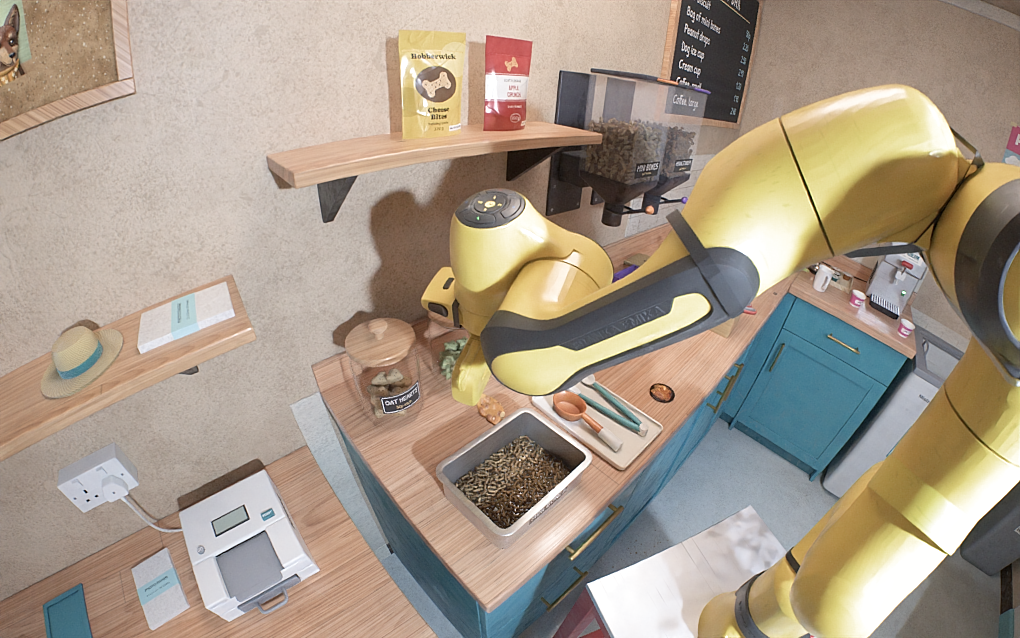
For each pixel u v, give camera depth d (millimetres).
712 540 638
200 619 461
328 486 753
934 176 152
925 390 1119
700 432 1580
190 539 510
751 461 1788
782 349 1547
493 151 612
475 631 794
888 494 240
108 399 323
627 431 773
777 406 1695
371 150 511
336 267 707
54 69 213
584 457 641
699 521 1518
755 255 232
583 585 1287
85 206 333
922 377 1119
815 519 1490
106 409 452
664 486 1541
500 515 594
